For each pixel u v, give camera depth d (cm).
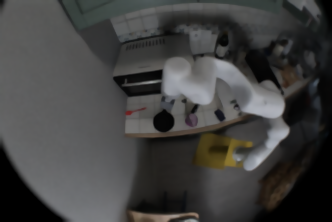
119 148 50.0
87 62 39.2
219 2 27.4
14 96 6.7
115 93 61.0
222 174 84.8
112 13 29.2
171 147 122.2
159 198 76.0
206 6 56.2
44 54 17.9
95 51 45.5
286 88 52.2
